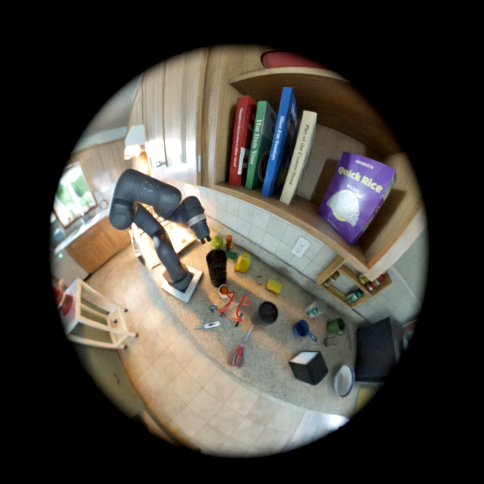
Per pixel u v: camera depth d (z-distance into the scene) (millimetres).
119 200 132
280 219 493
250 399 535
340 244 151
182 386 534
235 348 354
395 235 59
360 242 183
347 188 144
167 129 206
